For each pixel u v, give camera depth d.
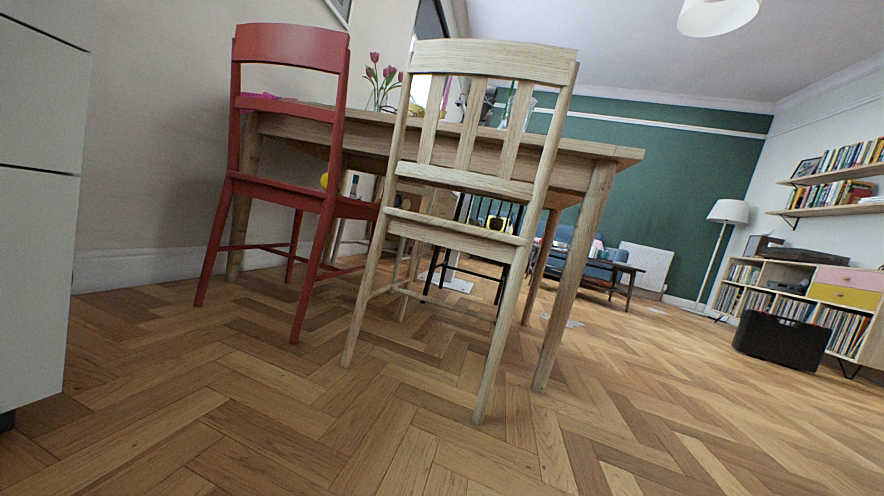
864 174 2.558
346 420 0.610
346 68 0.767
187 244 1.130
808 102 3.354
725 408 1.104
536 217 0.672
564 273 0.867
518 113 0.638
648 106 4.156
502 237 0.696
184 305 0.934
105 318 0.768
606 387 1.048
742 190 3.912
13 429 0.439
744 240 3.732
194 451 0.470
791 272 2.859
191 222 1.123
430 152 0.719
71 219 0.399
